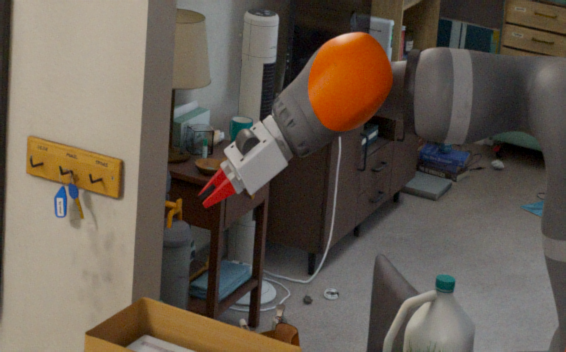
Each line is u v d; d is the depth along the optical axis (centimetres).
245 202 590.4
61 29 276.6
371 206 718.6
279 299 650.5
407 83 276.3
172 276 611.0
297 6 667.0
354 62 270.3
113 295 282.2
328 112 271.0
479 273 699.8
